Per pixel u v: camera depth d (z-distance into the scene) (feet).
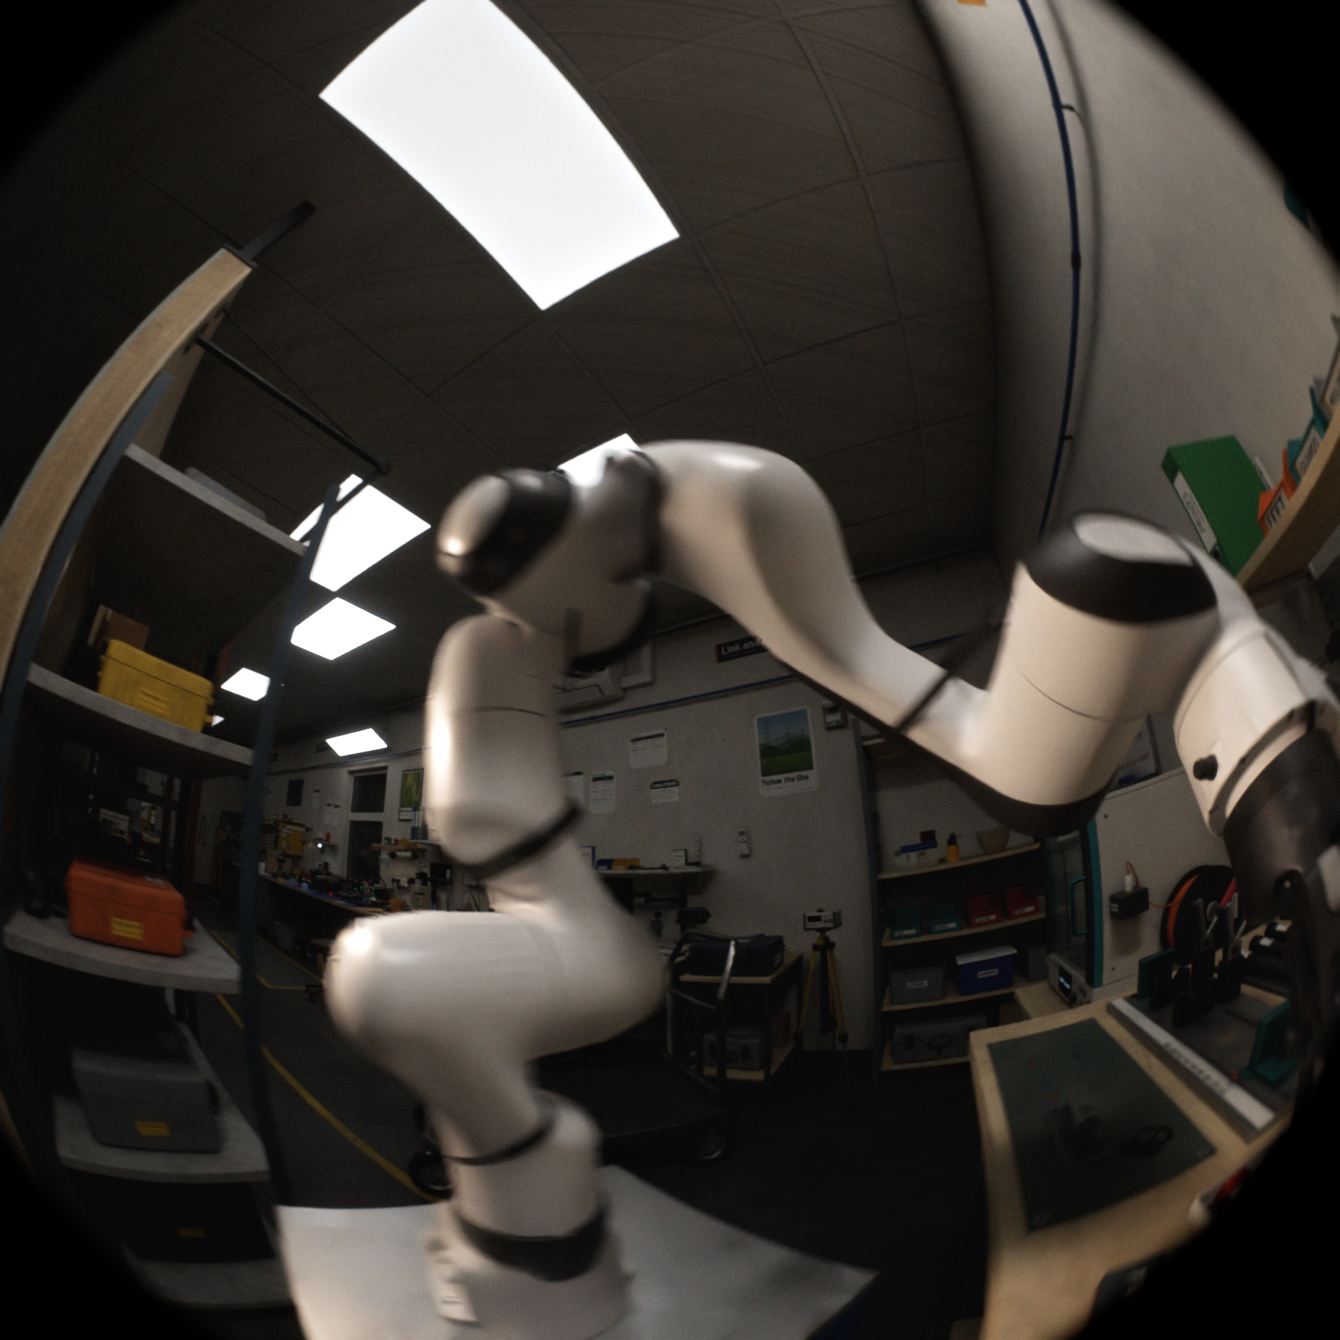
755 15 1.575
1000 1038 1.447
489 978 0.789
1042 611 0.567
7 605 0.995
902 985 5.685
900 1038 5.333
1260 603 1.154
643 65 2.184
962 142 2.316
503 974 0.813
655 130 2.848
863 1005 6.839
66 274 1.752
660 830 10.168
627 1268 0.672
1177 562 0.406
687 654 11.331
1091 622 0.486
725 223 3.782
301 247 3.357
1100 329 2.258
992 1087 1.064
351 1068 5.622
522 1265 0.493
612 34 1.860
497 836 1.032
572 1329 0.374
